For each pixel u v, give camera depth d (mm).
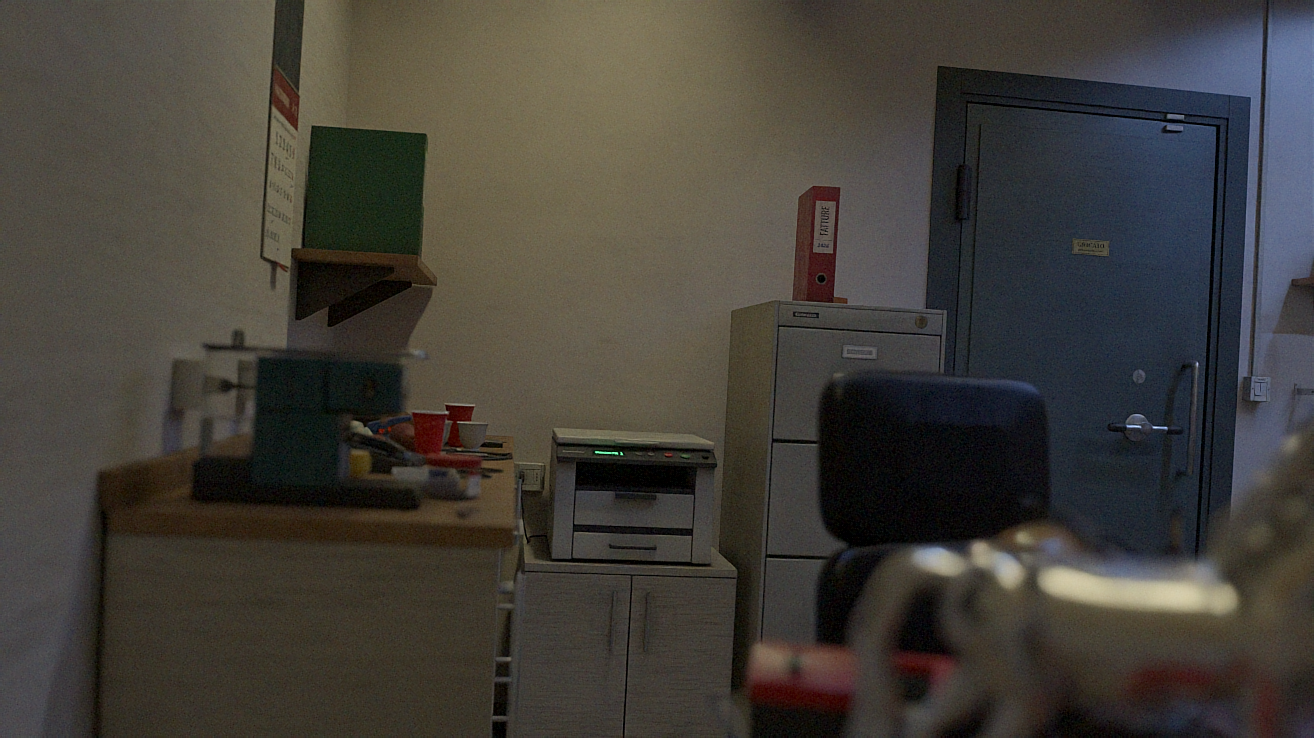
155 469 1714
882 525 1766
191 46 1879
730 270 3727
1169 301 3910
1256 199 3950
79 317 1458
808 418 3110
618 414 3686
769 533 3100
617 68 3677
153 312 1763
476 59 3623
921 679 1088
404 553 1604
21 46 1238
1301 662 720
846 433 1748
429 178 3608
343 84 3480
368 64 3583
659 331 3700
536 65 3646
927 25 3801
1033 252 3848
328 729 1593
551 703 3132
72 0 1371
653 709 3166
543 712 3130
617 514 3175
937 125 3800
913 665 1108
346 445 1777
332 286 2930
